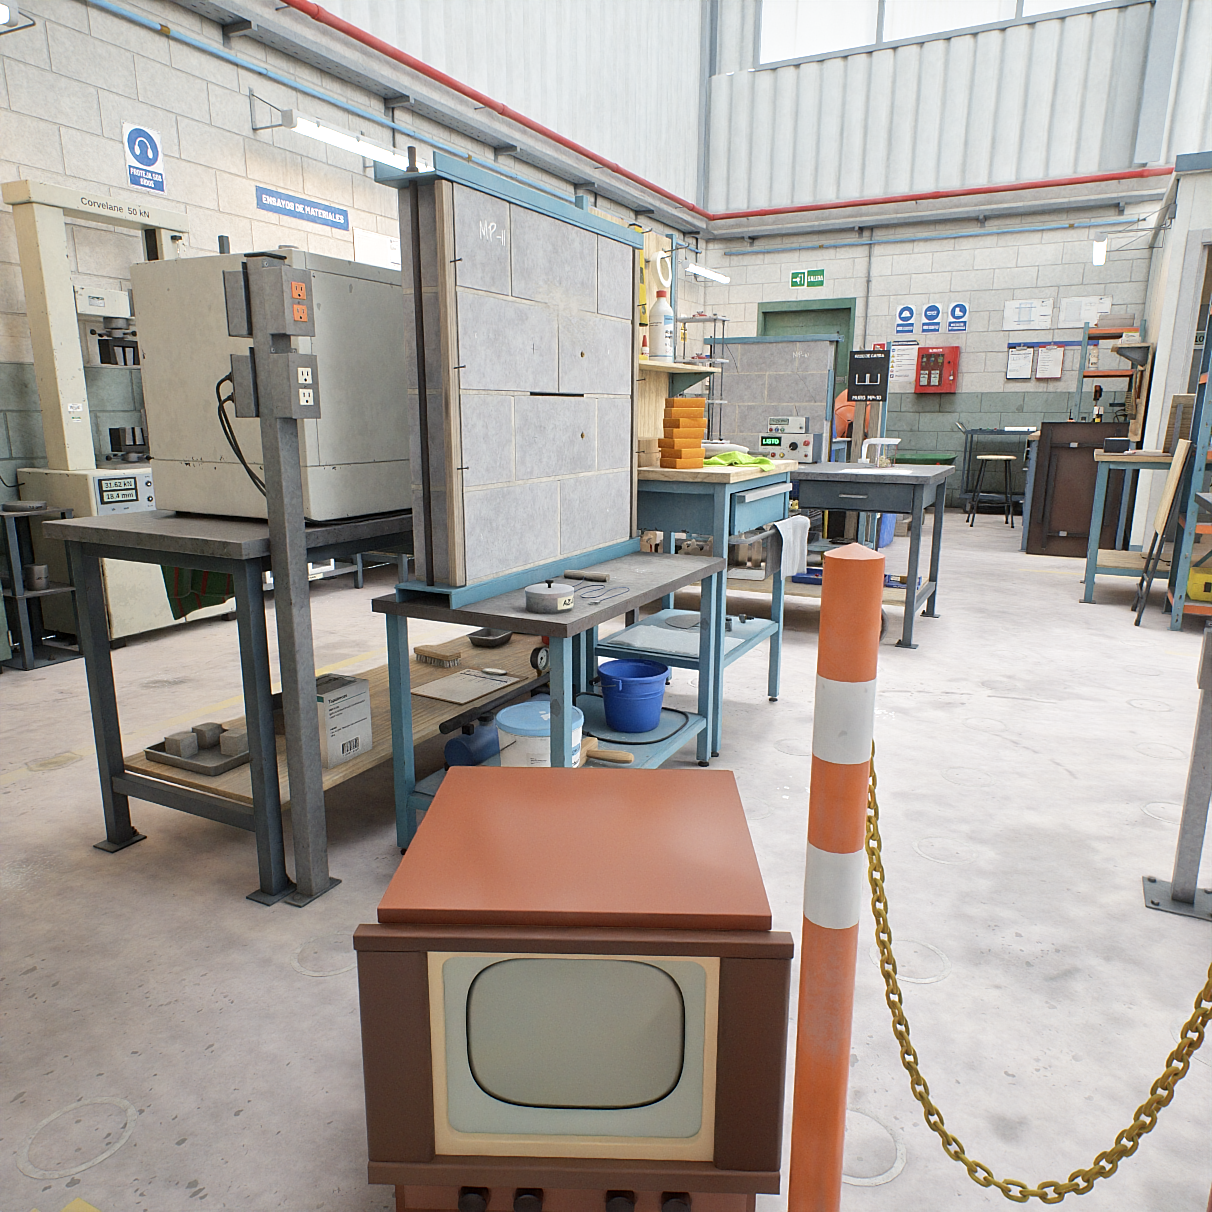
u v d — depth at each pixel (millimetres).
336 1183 1243
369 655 3854
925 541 7257
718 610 2644
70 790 2498
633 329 2514
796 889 1997
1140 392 6501
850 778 746
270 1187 1237
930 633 4282
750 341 6040
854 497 3958
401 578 5274
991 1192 1236
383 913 1089
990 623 4488
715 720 2718
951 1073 1452
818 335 5832
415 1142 1130
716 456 2858
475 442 1915
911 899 1961
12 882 2020
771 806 2410
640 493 2791
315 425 1910
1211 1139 1331
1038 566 6121
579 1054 1139
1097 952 1778
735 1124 1112
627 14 8389
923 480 3822
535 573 2176
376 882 2018
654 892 1125
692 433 2650
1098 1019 1584
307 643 1847
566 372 2218
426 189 1795
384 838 2223
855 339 9850
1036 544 6600
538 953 1069
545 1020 1130
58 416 3774
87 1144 1309
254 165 4850
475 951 1069
